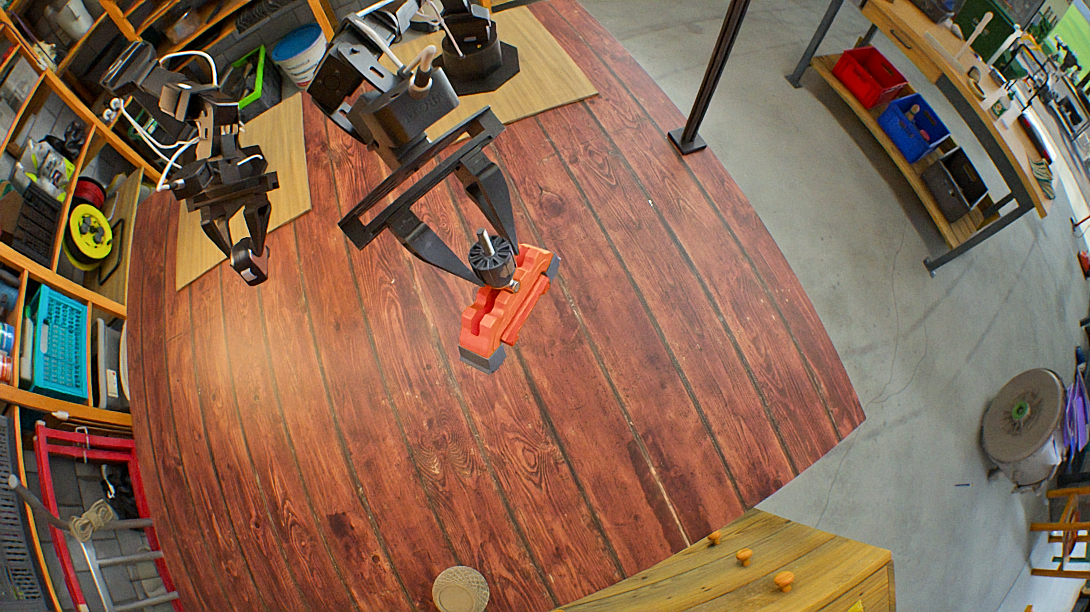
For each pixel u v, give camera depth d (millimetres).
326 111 265
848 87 1516
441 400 585
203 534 489
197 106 346
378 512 528
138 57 312
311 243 677
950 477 1077
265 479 536
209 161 361
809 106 1705
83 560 475
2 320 365
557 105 759
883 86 1556
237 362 603
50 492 349
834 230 1461
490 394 588
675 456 553
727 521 516
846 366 1274
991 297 1344
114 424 722
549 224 677
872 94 1405
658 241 664
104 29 806
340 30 259
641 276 644
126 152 1048
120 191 1130
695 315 622
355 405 582
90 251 845
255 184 711
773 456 545
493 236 325
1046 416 704
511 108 756
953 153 1304
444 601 433
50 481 366
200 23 1083
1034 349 1222
